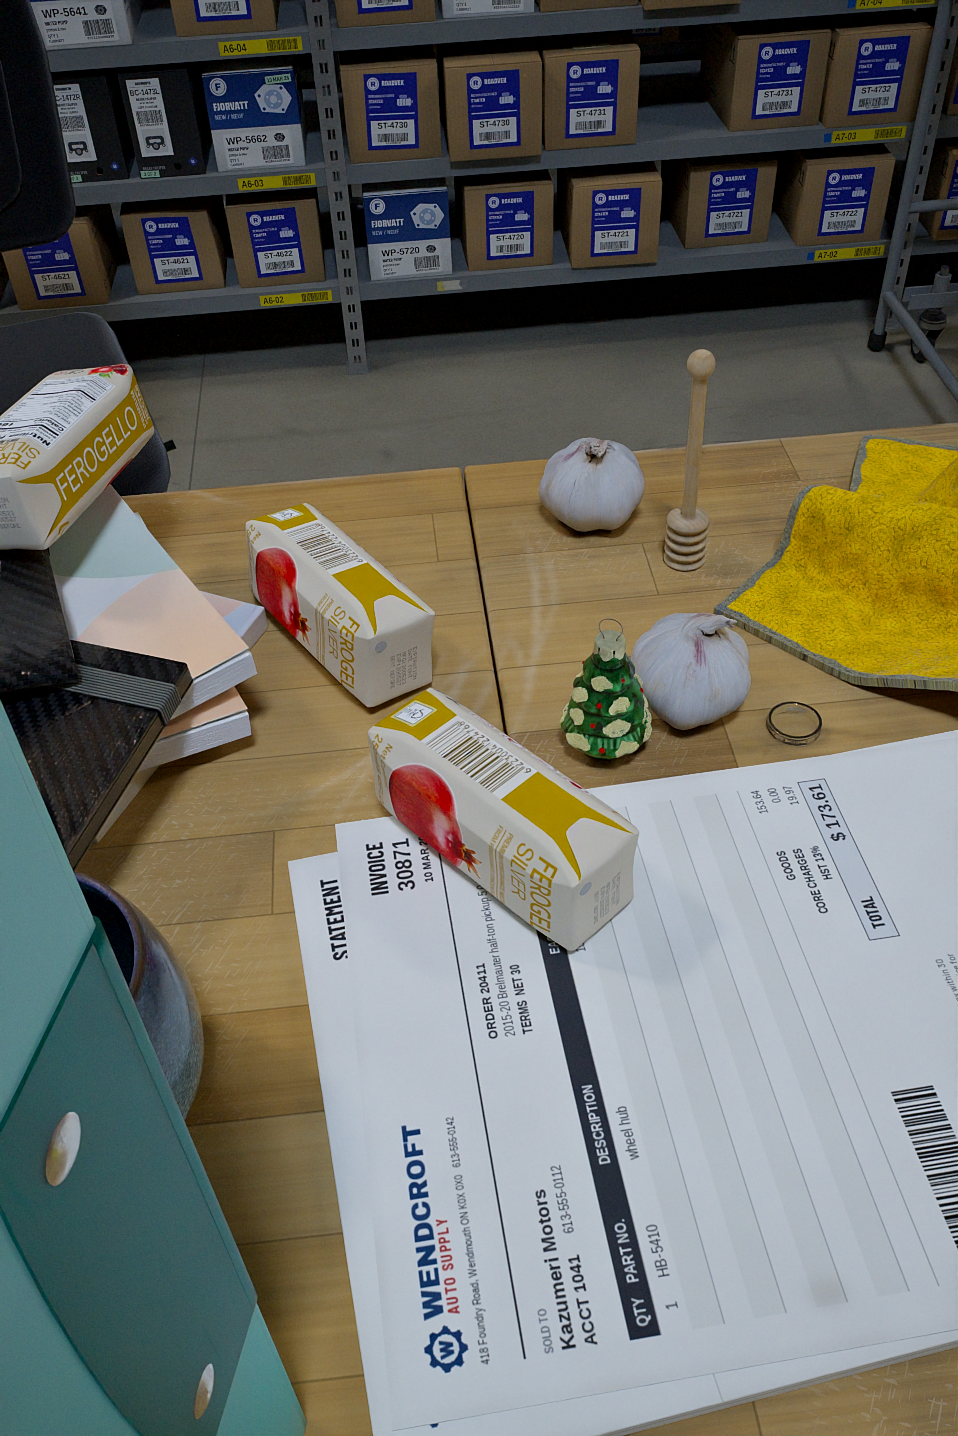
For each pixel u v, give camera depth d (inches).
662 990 16.83
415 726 18.00
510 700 21.39
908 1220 14.51
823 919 17.55
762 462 26.20
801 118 94.26
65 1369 7.34
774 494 25.37
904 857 18.28
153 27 88.11
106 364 60.54
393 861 18.59
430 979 17.10
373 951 17.46
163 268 97.87
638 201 96.18
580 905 16.55
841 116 93.65
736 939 17.37
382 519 25.28
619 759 20.31
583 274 100.36
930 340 99.92
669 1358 13.55
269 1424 11.99
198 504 25.91
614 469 23.66
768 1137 15.30
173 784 20.30
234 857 19.16
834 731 20.57
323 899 18.18
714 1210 14.68
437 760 17.49
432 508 25.49
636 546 24.32
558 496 23.87
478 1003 16.80
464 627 22.80
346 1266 14.69
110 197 92.54
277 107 89.91
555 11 87.13
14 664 18.29
